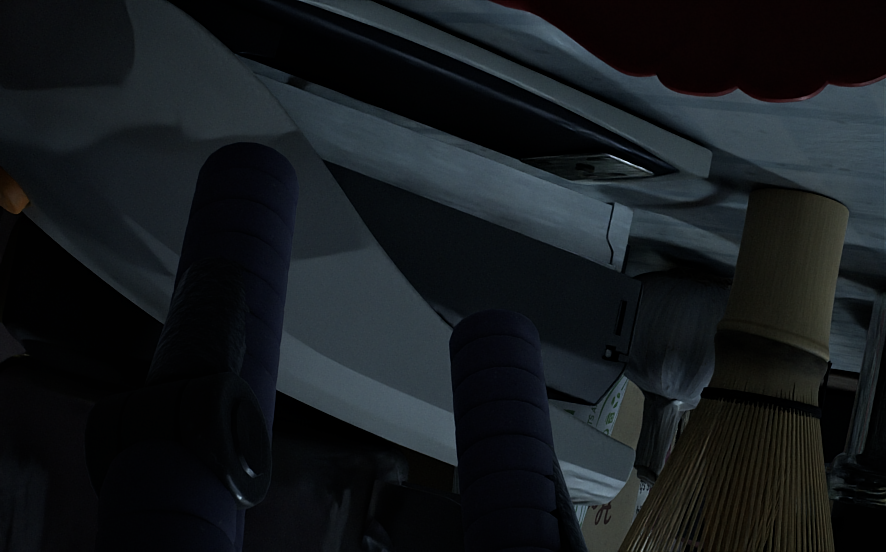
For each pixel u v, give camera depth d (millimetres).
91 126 156
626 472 229
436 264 204
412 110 226
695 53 112
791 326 256
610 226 237
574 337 225
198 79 167
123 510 98
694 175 236
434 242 204
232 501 105
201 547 98
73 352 301
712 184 273
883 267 329
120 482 99
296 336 181
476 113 219
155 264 166
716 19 113
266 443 114
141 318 297
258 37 180
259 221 135
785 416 252
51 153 152
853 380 686
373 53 192
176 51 164
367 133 199
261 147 144
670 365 374
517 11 182
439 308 205
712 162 253
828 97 194
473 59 198
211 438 103
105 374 305
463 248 208
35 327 305
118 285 175
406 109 226
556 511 153
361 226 188
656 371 376
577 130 218
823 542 248
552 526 151
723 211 299
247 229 133
